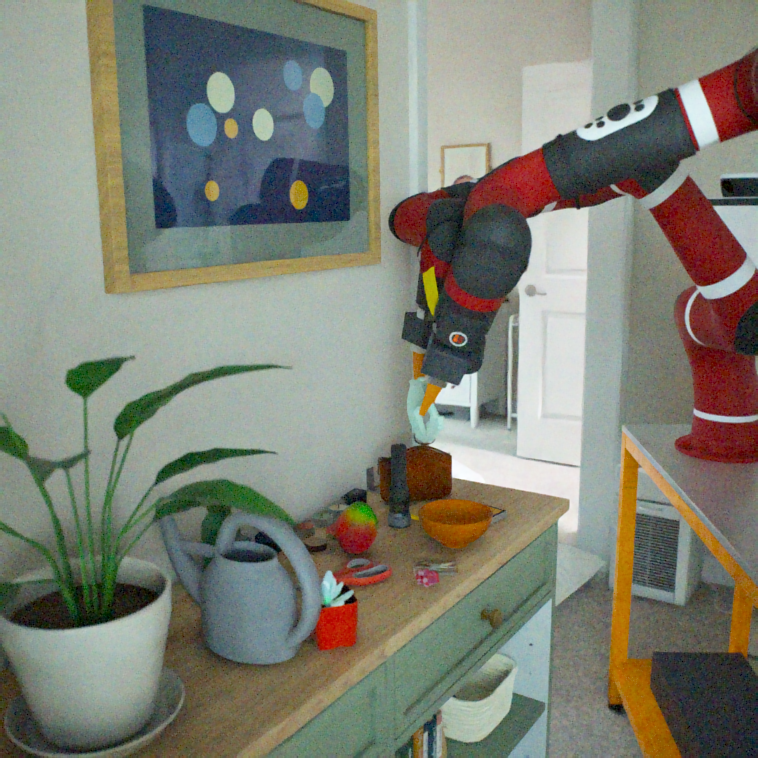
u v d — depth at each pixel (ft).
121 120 3.469
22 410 3.279
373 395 5.354
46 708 2.635
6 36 3.047
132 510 3.800
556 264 13.597
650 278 9.476
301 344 4.695
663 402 9.645
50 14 3.186
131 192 3.554
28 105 3.156
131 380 3.721
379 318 5.321
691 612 8.934
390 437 5.576
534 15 15.925
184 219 3.818
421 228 4.420
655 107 3.395
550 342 13.906
